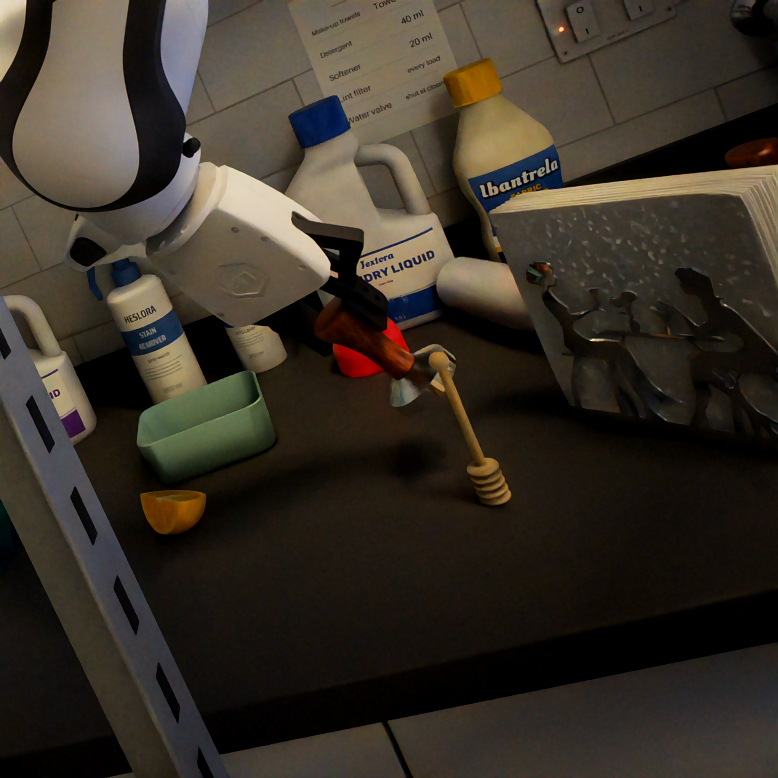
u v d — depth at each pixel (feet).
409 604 1.605
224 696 1.591
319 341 2.018
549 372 2.201
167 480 2.542
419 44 3.083
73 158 1.256
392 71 3.124
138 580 2.124
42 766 1.689
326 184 2.877
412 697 1.466
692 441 1.690
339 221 2.877
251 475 2.393
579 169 3.045
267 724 1.546
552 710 1.461
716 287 1.515
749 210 1.411
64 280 3.615
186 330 3.472
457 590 1.584
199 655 1.738
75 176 1.278
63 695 1.813
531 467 1.845
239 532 2.128
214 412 2.792
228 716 1.562
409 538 1.798
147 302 3.120
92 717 1.702
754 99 2.871
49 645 2.022
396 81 3.127
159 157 1.271
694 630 1.327
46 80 1.211
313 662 1.572
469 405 2.222
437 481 1.954
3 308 0.992
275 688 1.551
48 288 3.641
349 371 2.723
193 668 1.707
